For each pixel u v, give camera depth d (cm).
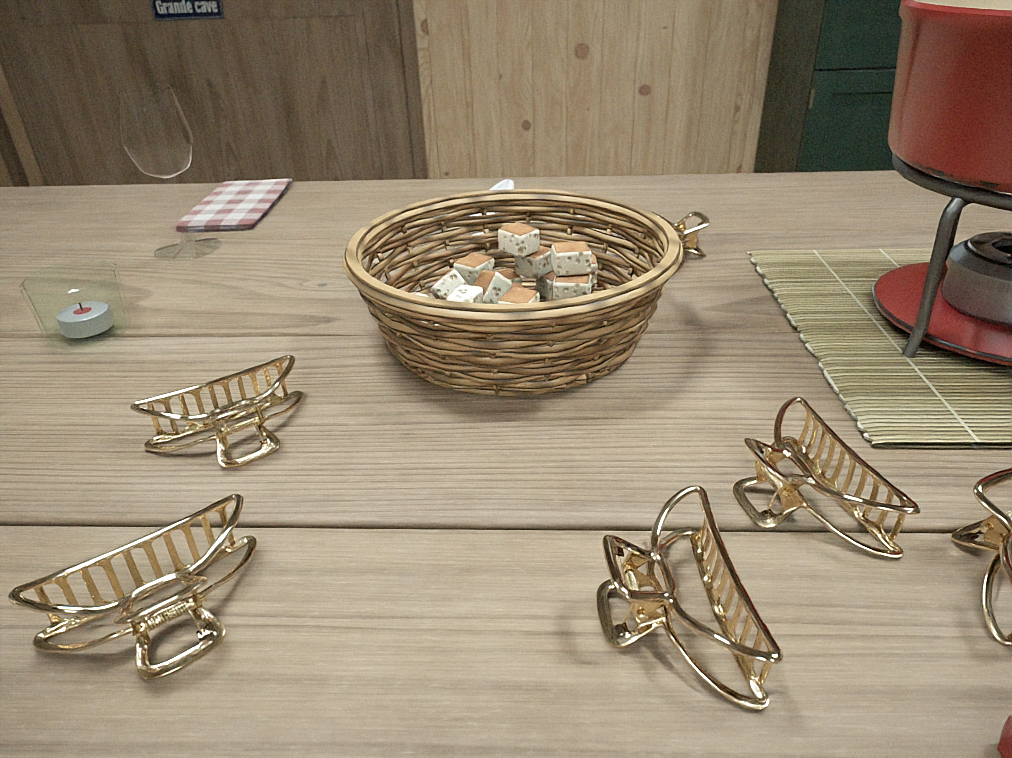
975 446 41.8
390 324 47.0
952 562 34.3
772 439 43.1
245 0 230.5
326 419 46.4
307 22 232.6
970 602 32.3
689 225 75.1
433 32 238.2
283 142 253.0
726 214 77.7
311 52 237.3
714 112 247.3
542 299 59.0
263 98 245.5
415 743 27.4
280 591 34.1
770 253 66.6
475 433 44.6
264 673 30.3
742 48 236.8
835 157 209.0
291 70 240.4
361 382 50.2
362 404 47.8
